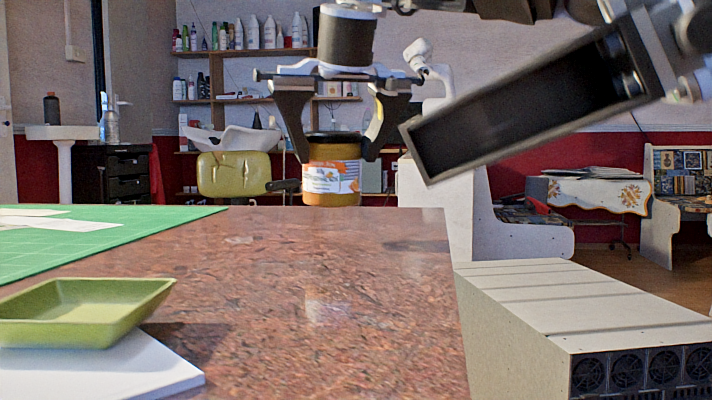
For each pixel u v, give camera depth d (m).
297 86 0.515
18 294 0.315
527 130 0.181
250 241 0.613
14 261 0.506
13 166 2.493
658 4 0.160
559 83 0.175
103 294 0.346
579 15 0.420
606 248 4.149
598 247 4.156
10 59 2.583
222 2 4.328
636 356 1.107
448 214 2.196
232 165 2.942
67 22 2.980
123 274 0.464
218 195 2.908
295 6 4.260
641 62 0.142
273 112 4.372
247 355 0.287
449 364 0.274
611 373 1.119
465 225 2.192
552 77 0.175
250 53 4.163
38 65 2.777
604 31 0.144
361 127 4.287
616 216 4.132
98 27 3.295
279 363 0.277
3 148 2.433
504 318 1.371
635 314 1.295
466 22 4.115
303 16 4.148
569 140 4.115
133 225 0.720
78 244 0.589
